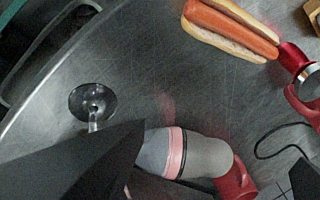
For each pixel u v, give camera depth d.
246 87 0.300
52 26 0.272
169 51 0.184
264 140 0.472
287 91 0.309
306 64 0.233
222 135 0.366
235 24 0.172
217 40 0.180
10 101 0.304
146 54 0.170
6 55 0.395
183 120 0.279
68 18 0.484
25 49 0.418
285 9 0.216
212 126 0.330
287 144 0.562
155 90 0.211
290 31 0.251
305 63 0.232
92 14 0.522
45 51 0.462
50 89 0.123
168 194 0.326
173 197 0.336
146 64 0.178
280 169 0.581
